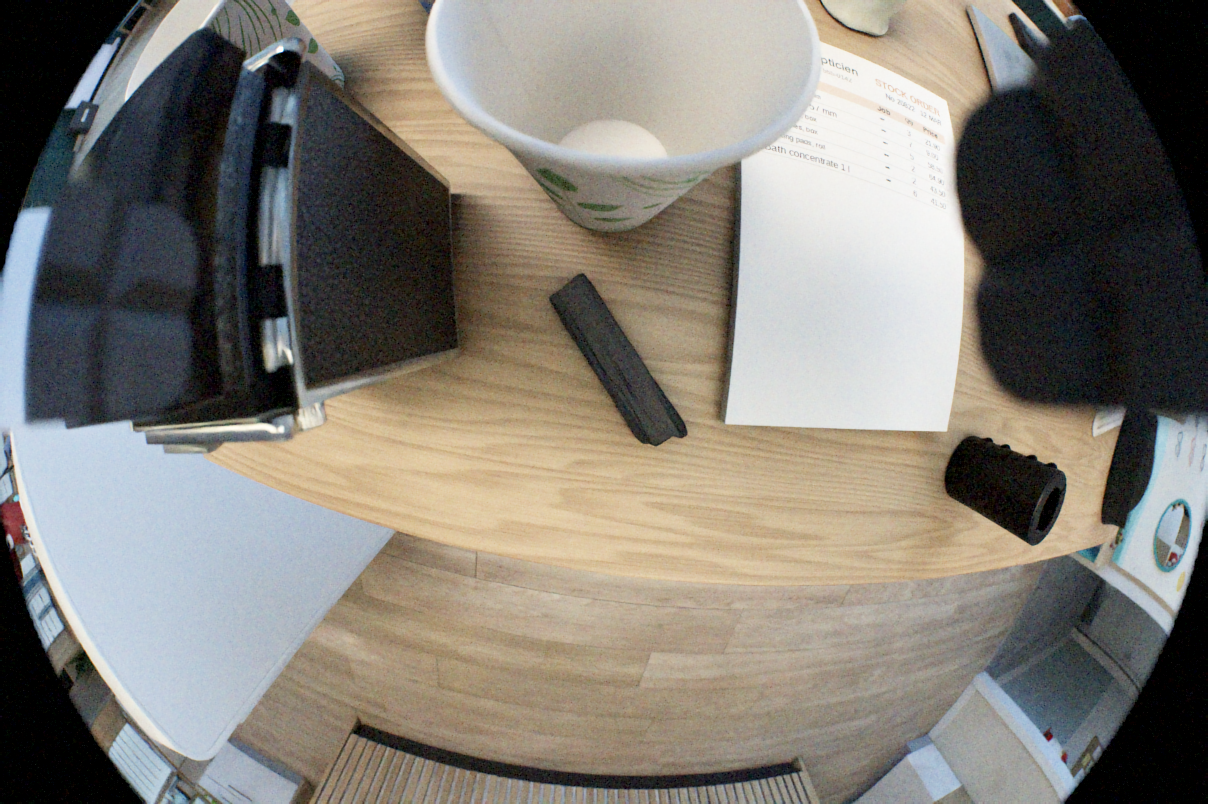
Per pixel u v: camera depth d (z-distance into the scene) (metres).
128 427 0.268
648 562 0.194
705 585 1.054
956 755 1.113
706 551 0.193
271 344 0.056
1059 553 0.223
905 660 1.207
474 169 0.155
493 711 1.165
